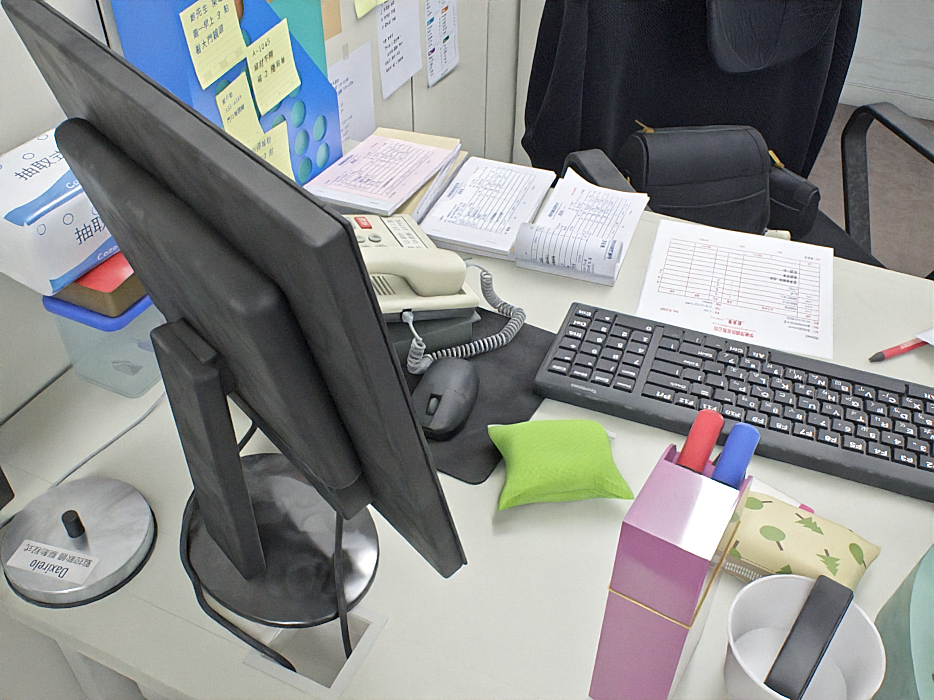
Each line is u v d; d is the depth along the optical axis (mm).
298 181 1075
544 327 983
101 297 809
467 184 1174
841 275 1059
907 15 2829
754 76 1546
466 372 874
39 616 708
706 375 896
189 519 757
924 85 2929
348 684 666
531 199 1147
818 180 2680
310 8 1003
